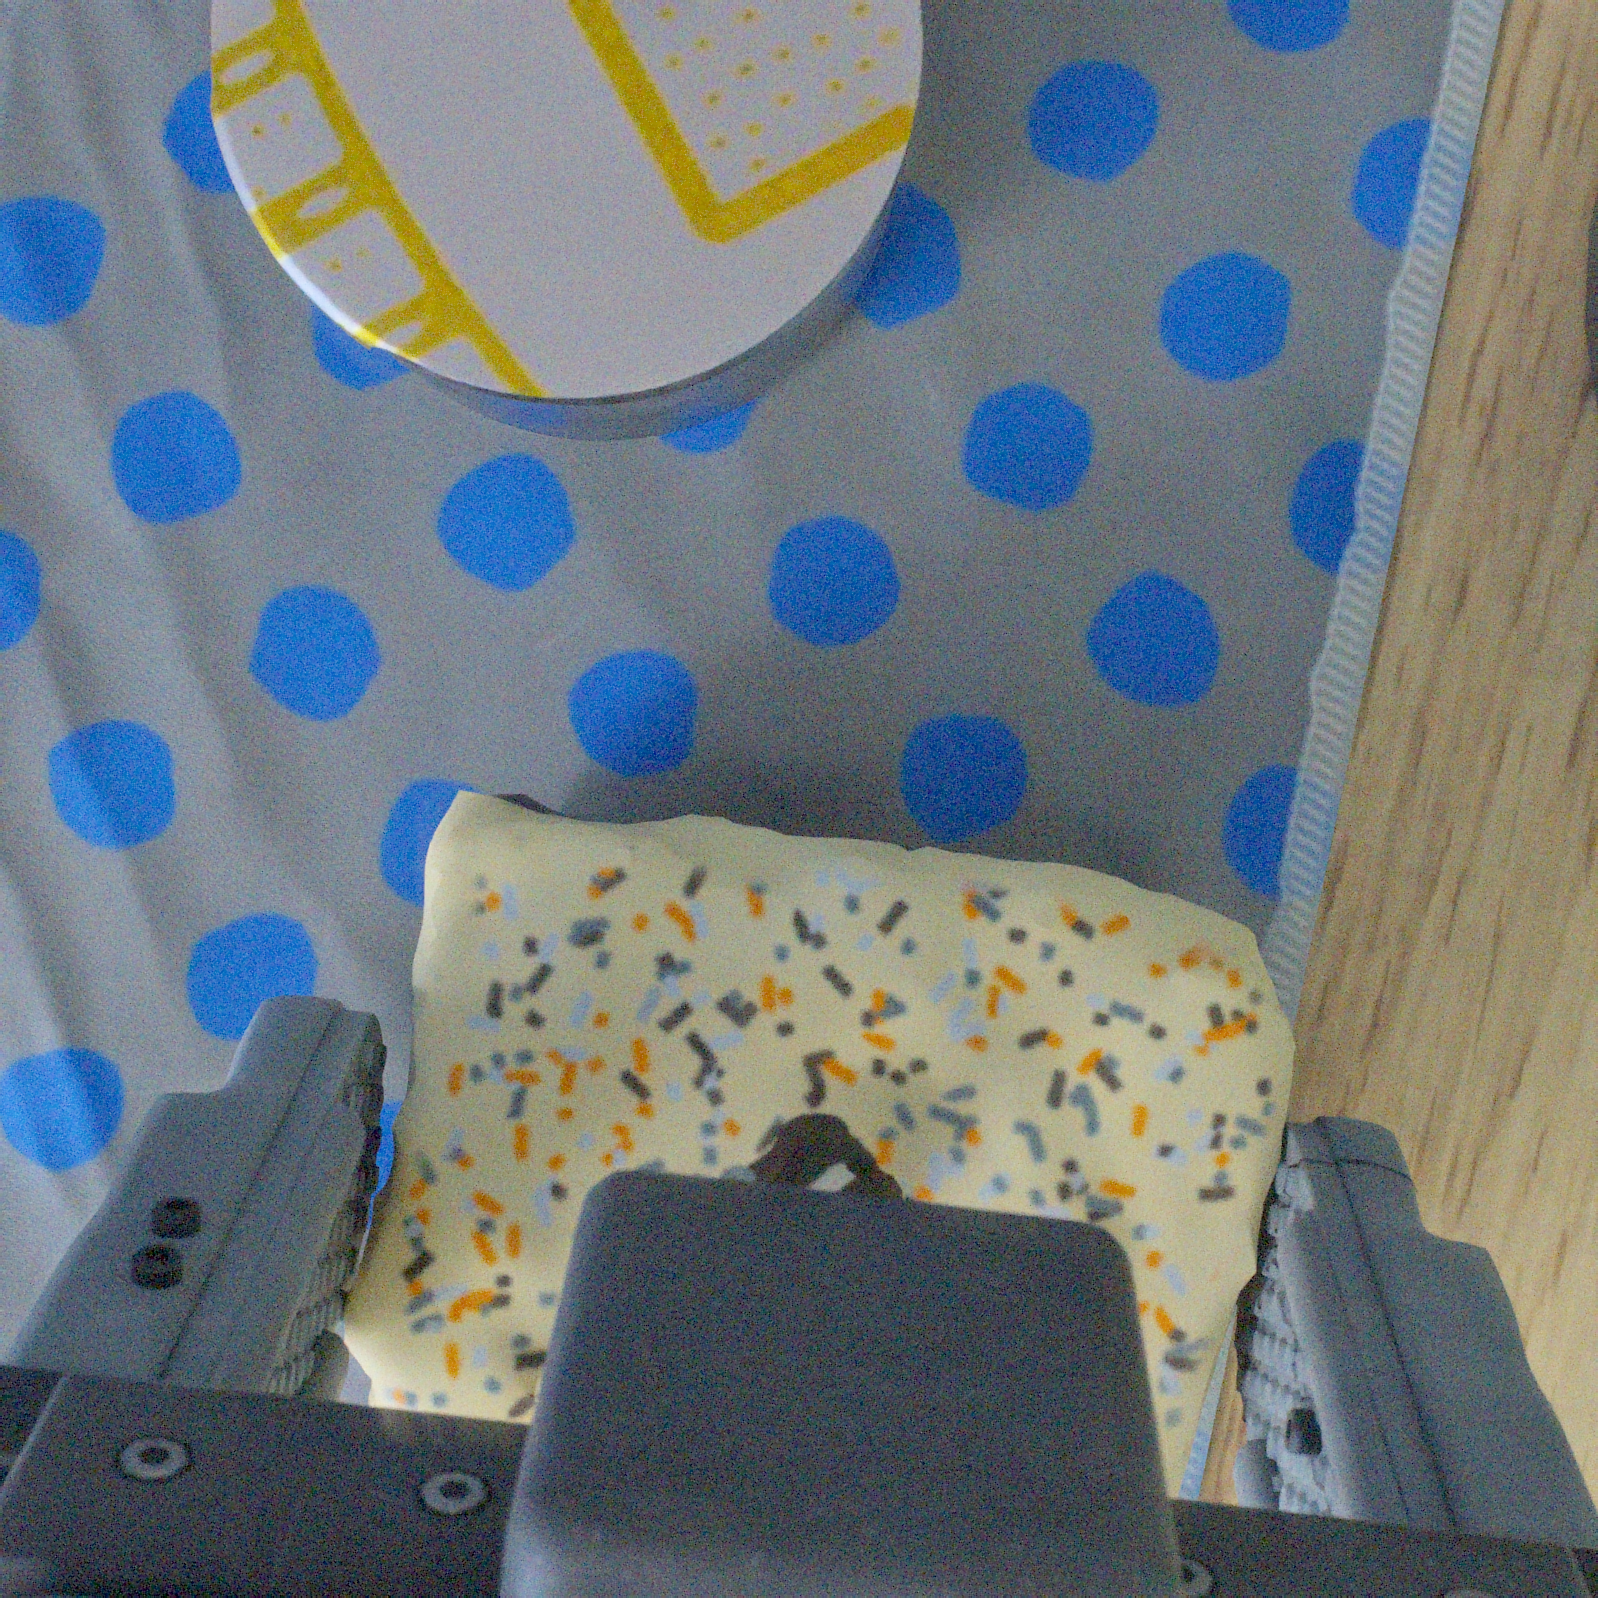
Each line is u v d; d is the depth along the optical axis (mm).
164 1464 157
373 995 280
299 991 280
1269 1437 231
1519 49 278
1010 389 278
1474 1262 220
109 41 274
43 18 273
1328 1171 234
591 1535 123
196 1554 150
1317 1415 214
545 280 227
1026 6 276
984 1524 125
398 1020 280
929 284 277
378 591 278
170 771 278
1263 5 276
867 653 279
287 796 279
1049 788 280
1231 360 278
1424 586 281
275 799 279
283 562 277
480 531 278
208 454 277
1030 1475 129
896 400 278
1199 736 280
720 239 227
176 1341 188
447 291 227
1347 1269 218
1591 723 282
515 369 228
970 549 279
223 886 279
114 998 280
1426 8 277
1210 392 278
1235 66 277
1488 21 277
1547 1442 196
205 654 278
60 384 276
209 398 276
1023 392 278
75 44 273
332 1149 218
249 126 226
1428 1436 195
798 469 278
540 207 227
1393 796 282
